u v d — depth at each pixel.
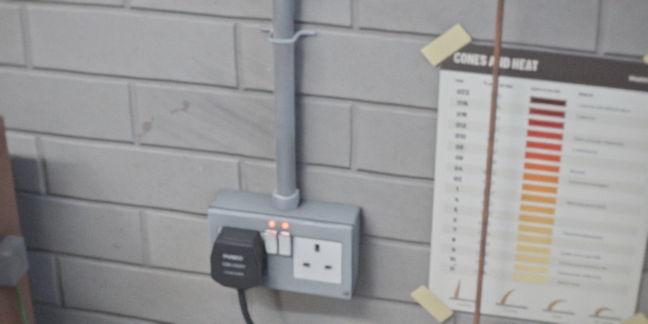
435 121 1.161
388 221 1.228
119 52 1.203
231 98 1.199
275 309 1.317
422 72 1.139
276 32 1.123
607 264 1.190
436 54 1.122
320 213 1.210
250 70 1.179
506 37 1.102
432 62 1.127
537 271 1.213
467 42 1.113
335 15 1.130
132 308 1.364
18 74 1.243
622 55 1.083
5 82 1.252
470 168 1.173
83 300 1.375
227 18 1.157
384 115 1.170
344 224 1.193
